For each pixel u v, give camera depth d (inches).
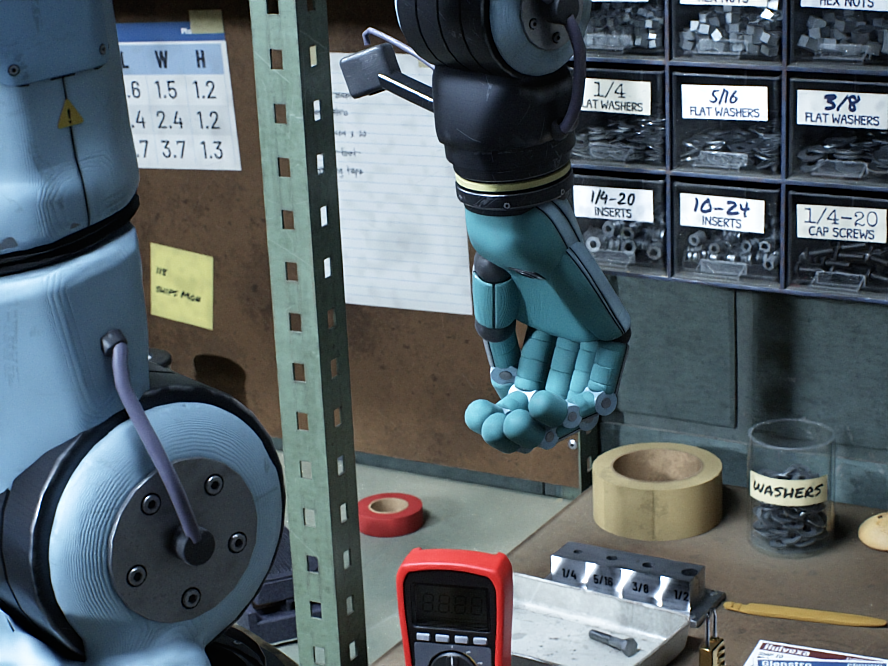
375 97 71.60
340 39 71.65
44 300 28.56
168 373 31.31
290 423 55.30
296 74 51.65
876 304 64.99
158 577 30.19
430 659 52.35
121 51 76.94
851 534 64.73
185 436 30.15
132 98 77.37
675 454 67.71
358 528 57.04
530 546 64.96
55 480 29.34
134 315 29.54
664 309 69.05
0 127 27.86
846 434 66.93
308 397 54.69
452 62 36.63
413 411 74.99
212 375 79.57
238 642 35.47
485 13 34.97
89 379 29.27
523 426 38.85
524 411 39.04
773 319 67.04
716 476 65.30
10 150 27.97
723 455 69.61
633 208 60.74
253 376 78.50
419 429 75.10
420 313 73.47
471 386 73.28
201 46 74.90
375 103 71.68
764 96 57.47
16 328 28.74
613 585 60.27
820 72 56.55
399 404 75.23
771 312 67.00
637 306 69.56
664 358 69.63
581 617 59.06
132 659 30.21
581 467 70.57
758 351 67.68
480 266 39.24
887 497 66.87
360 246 73.92
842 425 66.91
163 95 76.54
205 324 78.93
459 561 51.34
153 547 30.01
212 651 35.28
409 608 52.02
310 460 55.33
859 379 66.09
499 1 34.85
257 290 77.09
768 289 59.39
